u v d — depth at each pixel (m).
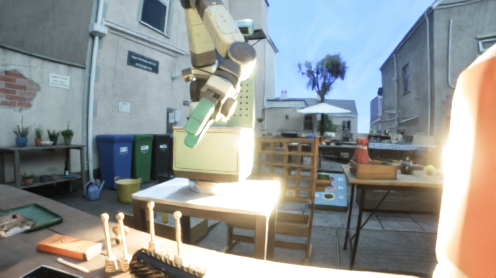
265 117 14.047
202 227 2.138
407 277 0.346
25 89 2.531
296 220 1.858
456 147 0.062
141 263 0.314
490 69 0.051
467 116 0.056
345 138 8.075
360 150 1.465
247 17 8.408
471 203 0.052
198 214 0.720
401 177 1.318
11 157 2.429
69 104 3.160
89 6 3.327
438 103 7.070
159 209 0.751
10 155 2.419
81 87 3.339
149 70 4.880
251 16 8.353
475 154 0.052
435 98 7.098
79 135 3.379
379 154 7.365
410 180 1.216
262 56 13.382
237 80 0.519
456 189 0.059
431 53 7.192
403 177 1.316
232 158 0.795
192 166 0.828
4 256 0.369
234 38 0.540
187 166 0.832
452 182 0.062
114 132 4.106
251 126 0.973
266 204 0.731
